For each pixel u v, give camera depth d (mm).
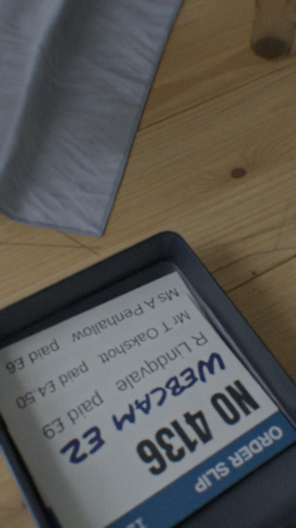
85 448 413
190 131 574
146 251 474
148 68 619
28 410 429
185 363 443
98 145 566
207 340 452
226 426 418
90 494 397
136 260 475
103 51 634
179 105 593
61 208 529
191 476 401
